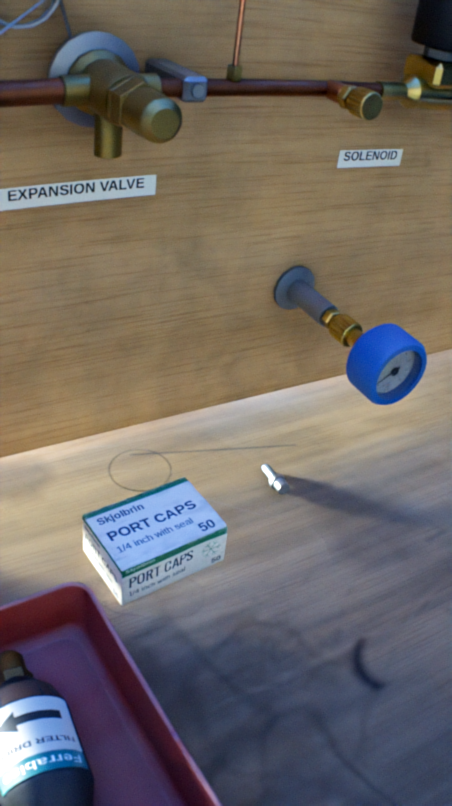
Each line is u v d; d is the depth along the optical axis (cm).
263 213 47.9
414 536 51.7
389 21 43.5
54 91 31.1
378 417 63.4
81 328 45.9
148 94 28.6
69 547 47.0
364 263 55.7
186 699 39.0
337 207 50.8
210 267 48.3
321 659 42.2
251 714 38.7
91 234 42.3
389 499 54.7
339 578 47.7
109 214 42.1
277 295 52.6
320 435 60.3
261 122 43.5
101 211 41.7
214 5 37.4
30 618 39.3
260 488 54.1
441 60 40.7
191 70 35.5
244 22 38.9
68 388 48.2
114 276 44.9
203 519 46.0
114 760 35.0
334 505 53.5
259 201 47.1
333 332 48.7
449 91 42.2
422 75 41.2
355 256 54.7
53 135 37.4
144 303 47.3
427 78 40.9
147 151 40.9
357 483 55.8
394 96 41.0
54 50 34.7
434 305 63.4
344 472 56.7
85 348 47.0
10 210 38.7
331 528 51.5
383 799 35.3
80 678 38.7
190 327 50.6
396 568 49.0
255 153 44.7
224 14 38.0
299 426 61.0
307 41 41.6
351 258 54.6
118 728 36.5
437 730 39.0
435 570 49.2
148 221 43.8
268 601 45.4
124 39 36.1
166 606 44.1
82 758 31.5
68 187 39.7
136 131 29.3
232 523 50.7
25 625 39.3
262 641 42.9
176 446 56.9
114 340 47.9
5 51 33.4
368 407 64.5
